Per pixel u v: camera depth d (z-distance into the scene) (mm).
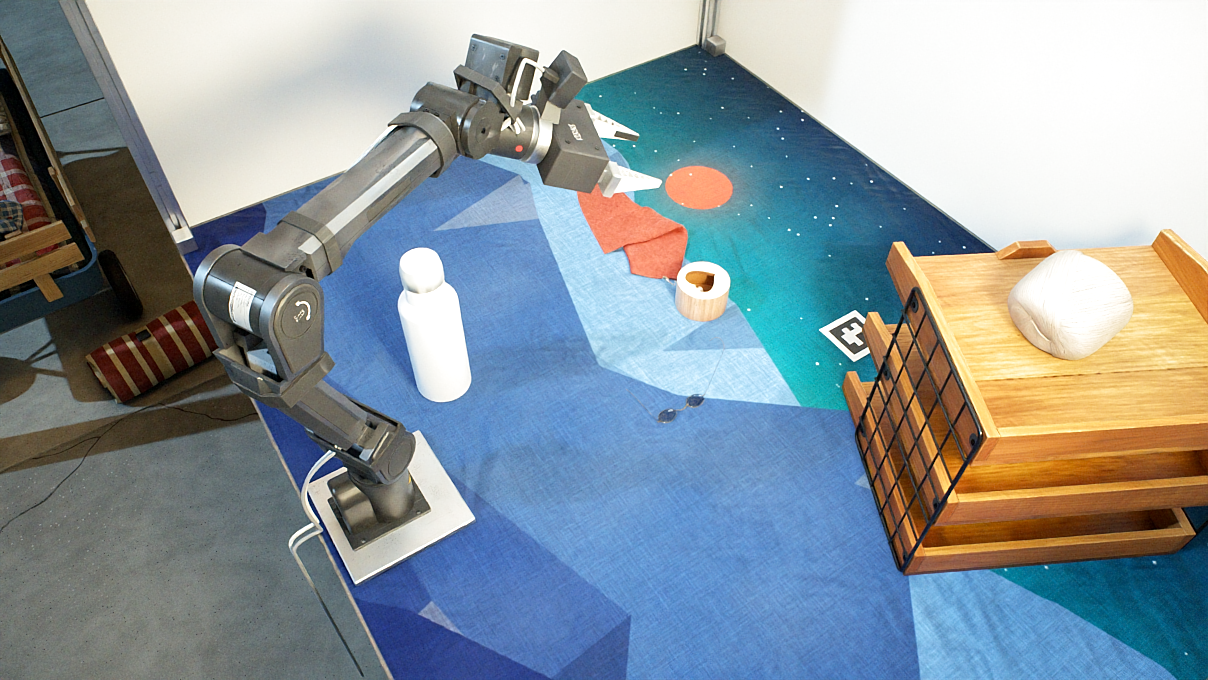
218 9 1181
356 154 1459
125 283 2354
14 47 3427
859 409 1106
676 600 973
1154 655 933
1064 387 869
